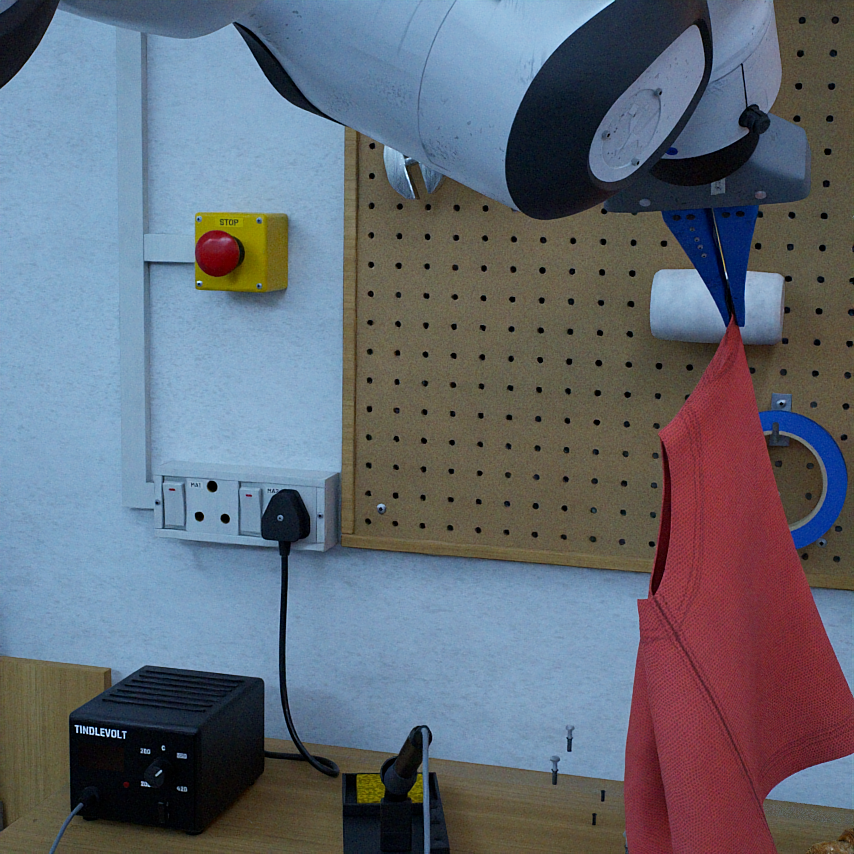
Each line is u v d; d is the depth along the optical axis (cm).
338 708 141.5
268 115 135.1
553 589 134.2
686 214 78.4
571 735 129.8
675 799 88.0
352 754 138.2
